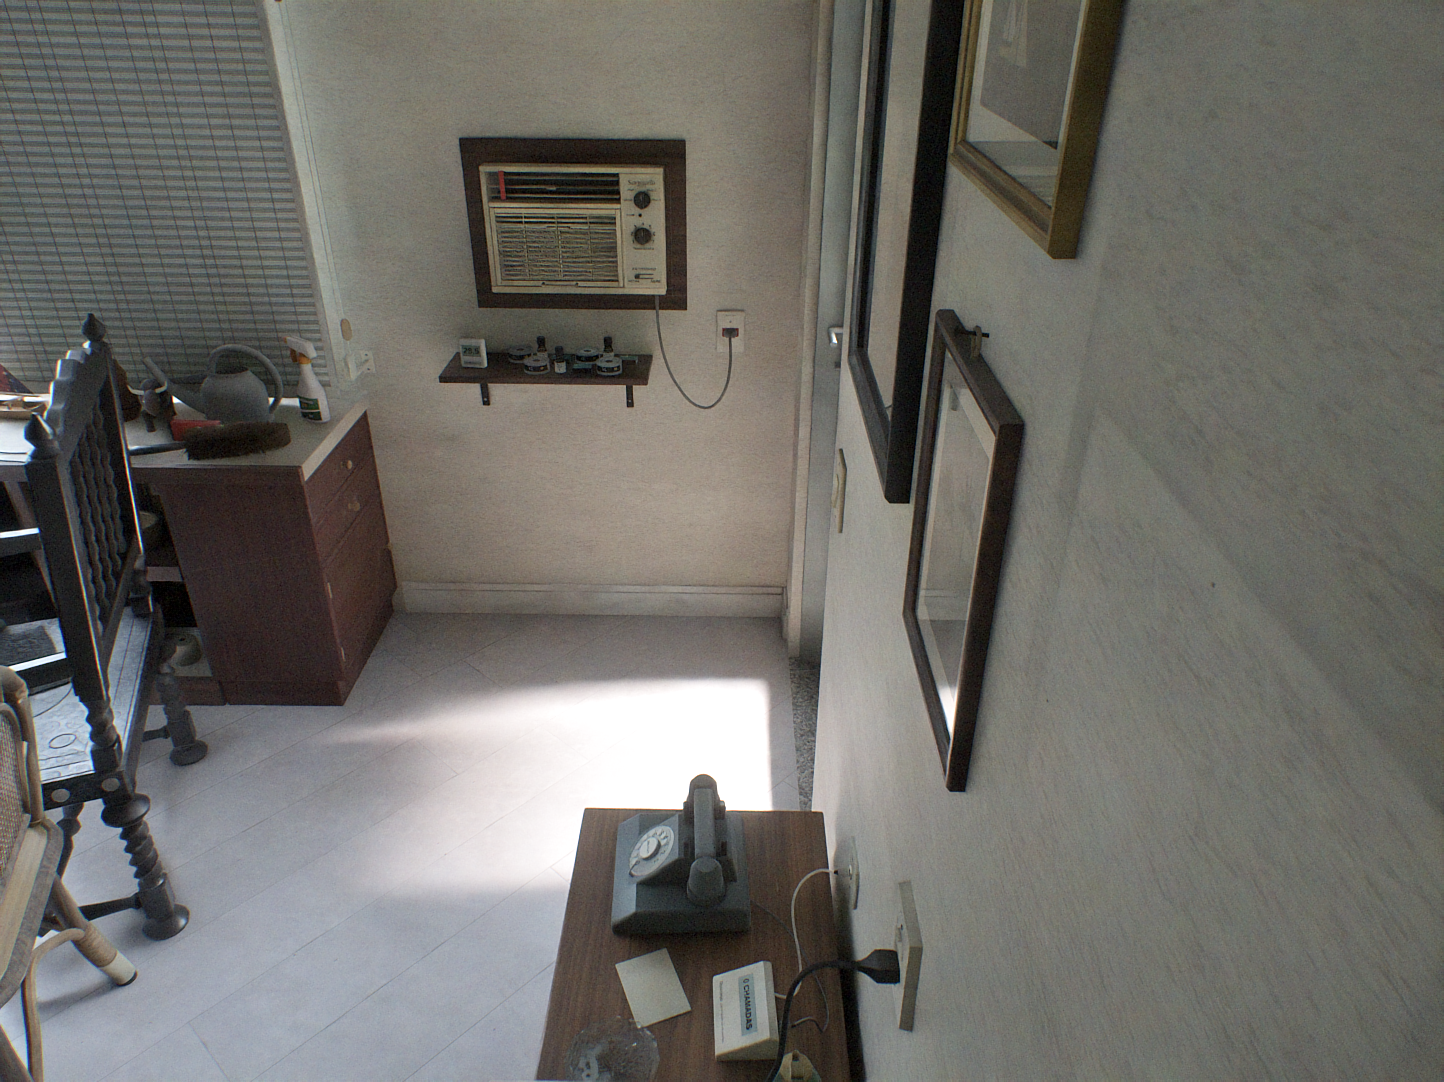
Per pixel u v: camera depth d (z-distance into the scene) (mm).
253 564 2693
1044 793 587
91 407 2040
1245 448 364
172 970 2166
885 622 1190
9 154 2558
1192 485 404
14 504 3196
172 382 2698
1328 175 317
